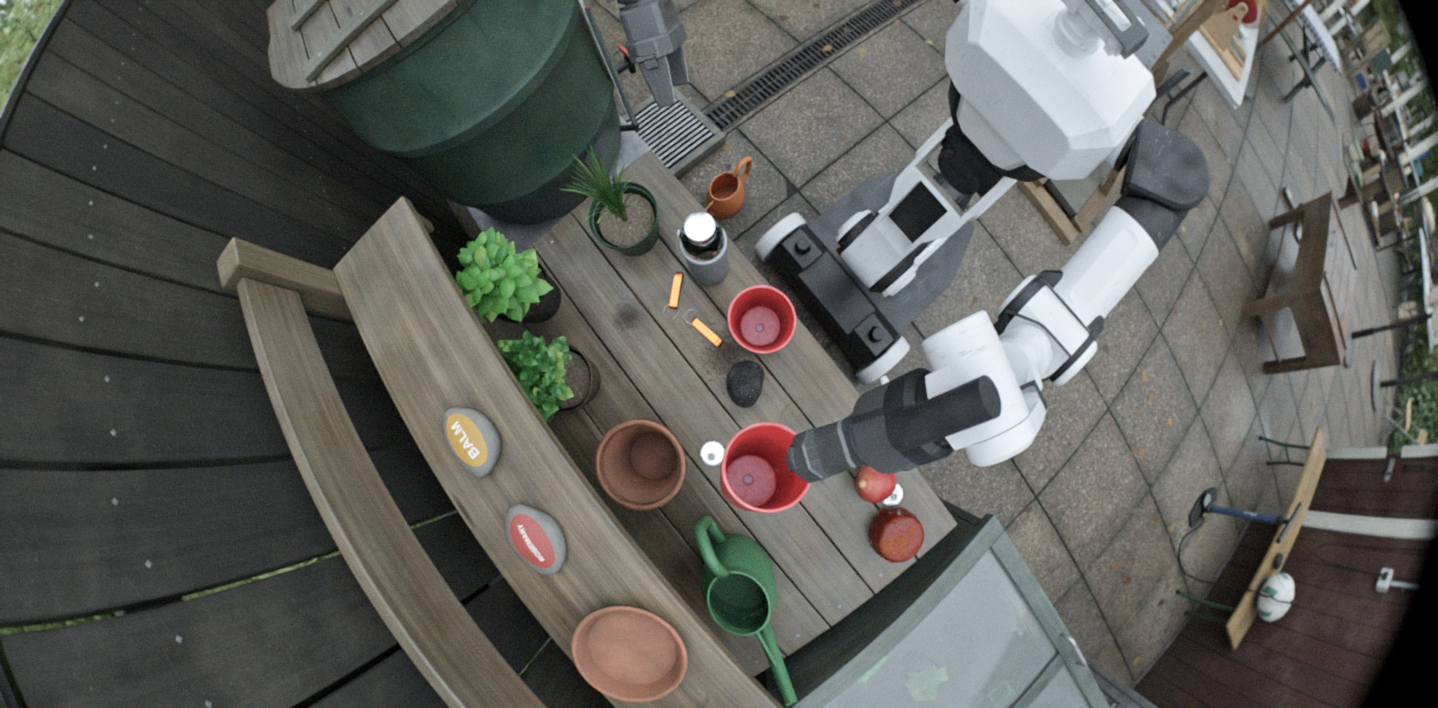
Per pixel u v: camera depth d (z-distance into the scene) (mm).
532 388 657
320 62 524
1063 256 1546
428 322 533
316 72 531
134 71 359
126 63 338
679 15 1906
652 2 478
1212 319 1373
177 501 249
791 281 1541
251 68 793
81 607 93
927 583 712
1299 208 1040
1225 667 685
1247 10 580
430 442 511
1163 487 1318
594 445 848
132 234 316
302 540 371
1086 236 1540
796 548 777
